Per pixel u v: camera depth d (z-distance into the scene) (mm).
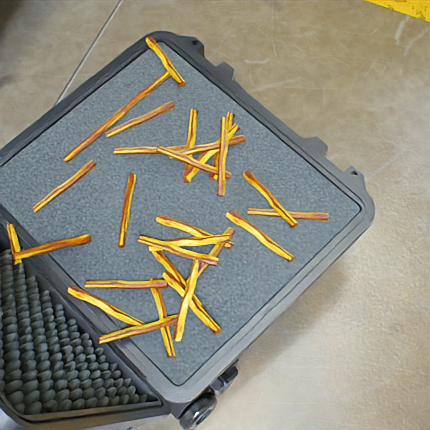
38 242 944
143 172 982
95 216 957
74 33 1256
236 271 922
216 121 1011
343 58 1223
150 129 1008
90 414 644
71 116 1020
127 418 704
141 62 1054
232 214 946
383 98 1189
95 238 945
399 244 1086
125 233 937
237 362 1021
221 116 1014
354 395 998
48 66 1230
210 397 955
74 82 1215
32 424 537
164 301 909
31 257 935
